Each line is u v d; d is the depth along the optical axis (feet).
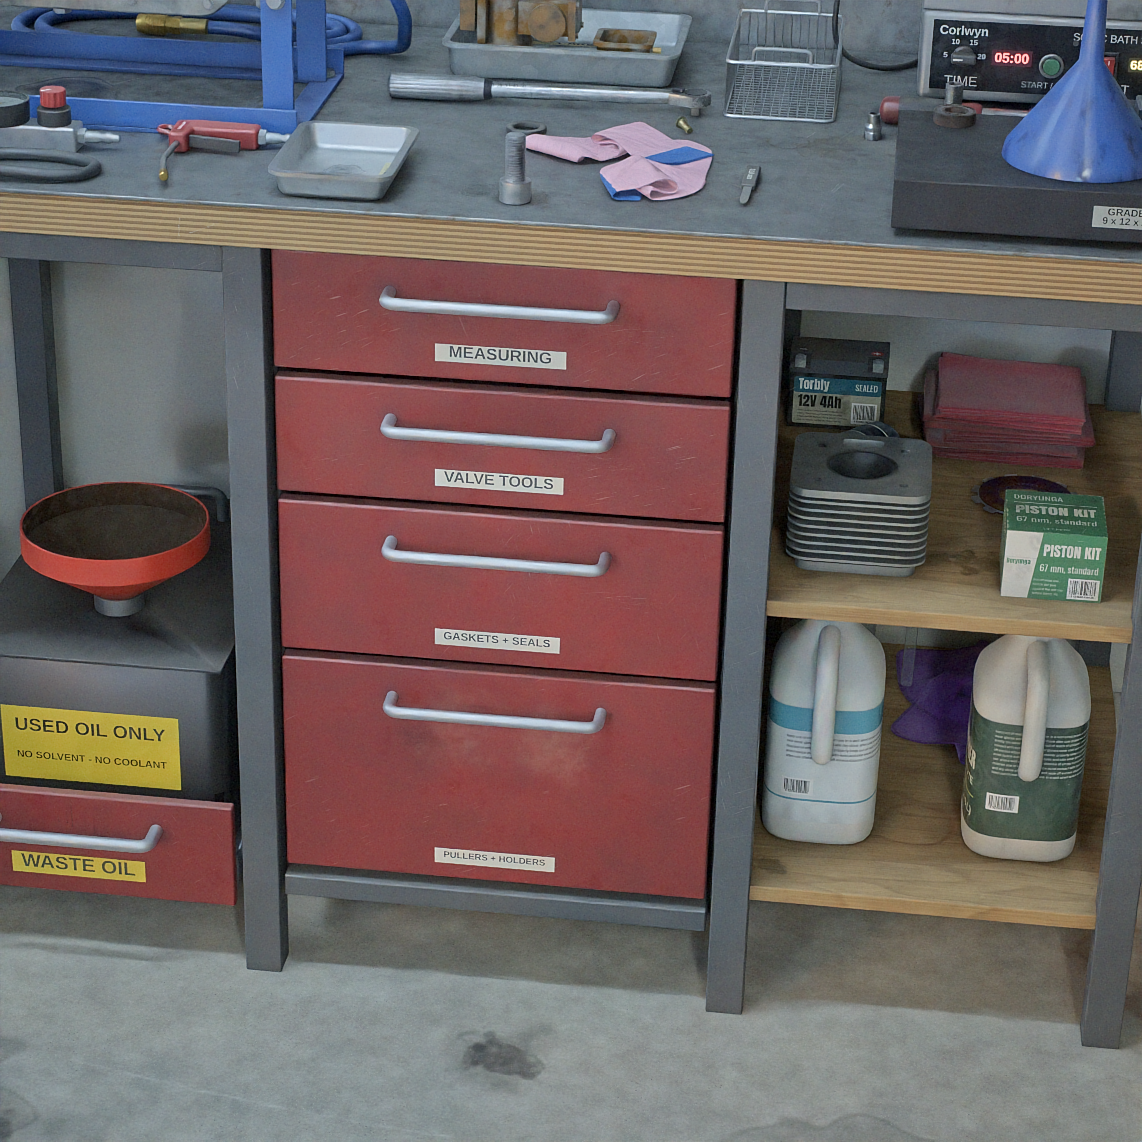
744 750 9.362
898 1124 9.286
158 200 8.653
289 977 9.981
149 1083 9.397
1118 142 8.412
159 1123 9.201
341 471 9.135
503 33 10.041
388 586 9.299
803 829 9.855
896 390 10.826
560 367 8.874
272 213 8.631
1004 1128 9.279
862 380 10.363
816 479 9.291
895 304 8.622
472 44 9.859
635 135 9.203
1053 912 9.525
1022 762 9.516
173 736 9.933
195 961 10.059
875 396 10.384
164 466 11.566
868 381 10.361
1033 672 9.429
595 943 10.223
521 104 9.659
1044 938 10.320
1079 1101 9.423
